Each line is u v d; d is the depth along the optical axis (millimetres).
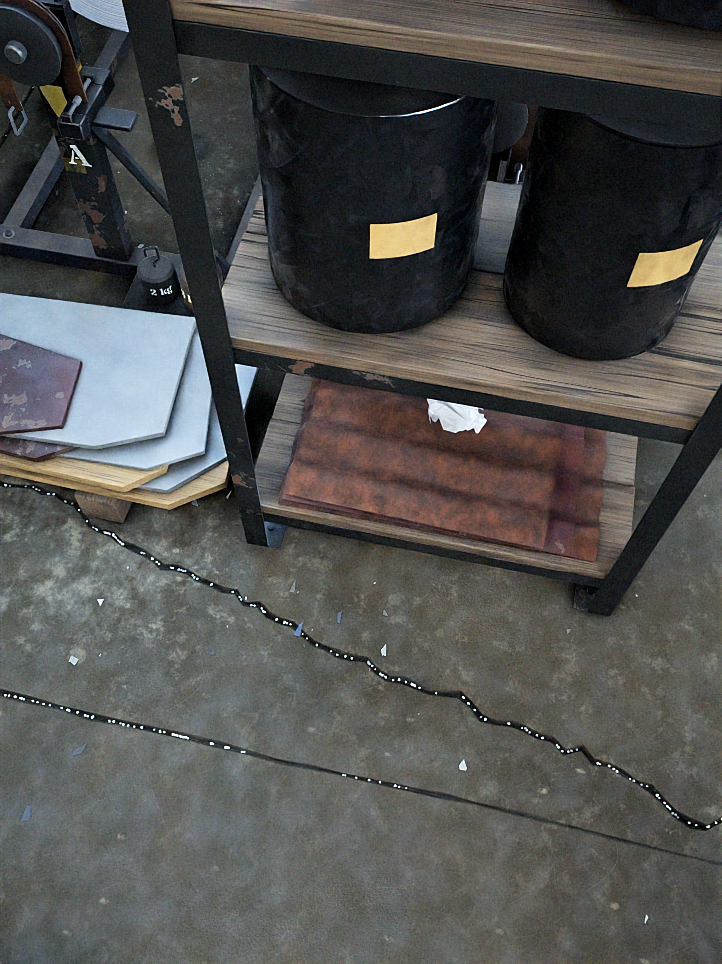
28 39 1334
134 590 1513
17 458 1503
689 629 1483
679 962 1242
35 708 1413
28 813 1334
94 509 1551
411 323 1056
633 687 1434
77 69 1388
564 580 1427
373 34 698
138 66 765
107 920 1265
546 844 1317
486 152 919
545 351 1062
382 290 996
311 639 1474
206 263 960
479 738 1393
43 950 1246
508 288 1065
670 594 1514
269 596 1509
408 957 1244
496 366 1051
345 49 715
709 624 1487
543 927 1263
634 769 1371
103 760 1374
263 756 1381
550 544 1377
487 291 1108
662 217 853
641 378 1043
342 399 1471
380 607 1500
